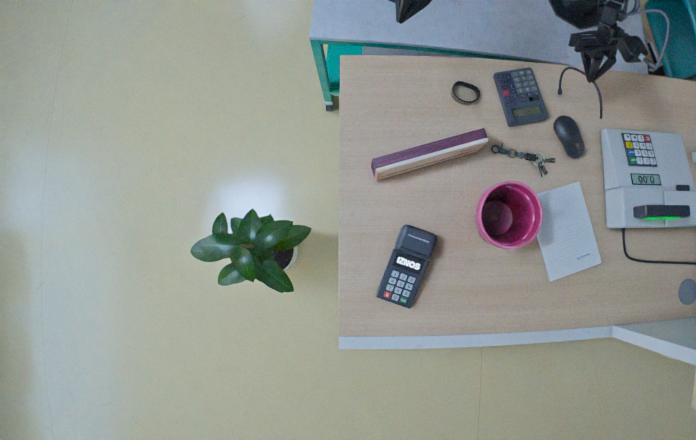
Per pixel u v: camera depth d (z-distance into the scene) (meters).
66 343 1.696
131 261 1.723
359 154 0.990
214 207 1.738
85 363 1.689
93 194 1.748
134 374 1.685
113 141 1.765
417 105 0.998
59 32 1.815
